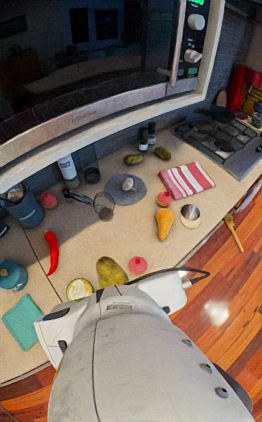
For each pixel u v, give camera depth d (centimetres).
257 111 119.5
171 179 81.0
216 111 114.6
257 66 97.8
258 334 110.8
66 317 13.6
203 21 21.3
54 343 13.3
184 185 79.3
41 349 42.8
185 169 84.6
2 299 50.4
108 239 65.5
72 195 69.0
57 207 72.7
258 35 76.5
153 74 28.1
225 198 77.1
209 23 24.5
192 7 19.1
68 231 66.8
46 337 13.5
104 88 24.7
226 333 114.9
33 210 61.8
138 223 69.5
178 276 22.6
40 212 66.8
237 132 106.9
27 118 20.2
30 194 59.2
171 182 79.8
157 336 6.9
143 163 87.7
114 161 88.2
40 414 65.7
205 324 120.4
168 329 8.1
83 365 5.2
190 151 94.3
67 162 65.3
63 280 56.5
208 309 127.1
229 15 57.9
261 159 94.7
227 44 78.4
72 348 7.2
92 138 28.8
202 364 5.0
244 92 113.3
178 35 19.8
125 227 68.4
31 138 22.4
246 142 96.8
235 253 153.8
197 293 134.9
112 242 64.9
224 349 107.4
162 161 88.9
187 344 6.8
